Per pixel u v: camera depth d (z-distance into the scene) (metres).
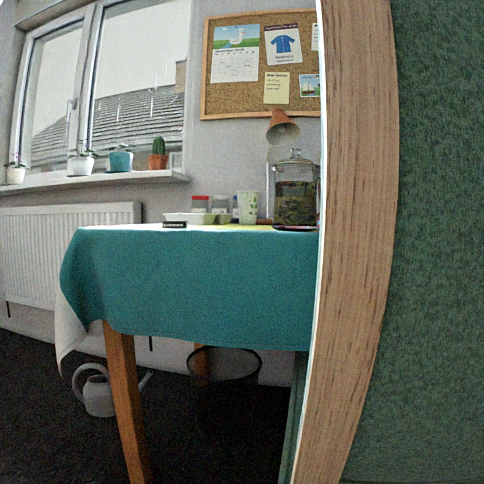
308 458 0.160
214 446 0.826
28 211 1.277
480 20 0.085
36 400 0.942
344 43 0.105
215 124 1.130
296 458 0.176
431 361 0.128
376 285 0.126
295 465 0.174
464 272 0.115
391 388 0.138
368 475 0.159
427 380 0.131
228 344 0.463
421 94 0.104
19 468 0.593
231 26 1.049
